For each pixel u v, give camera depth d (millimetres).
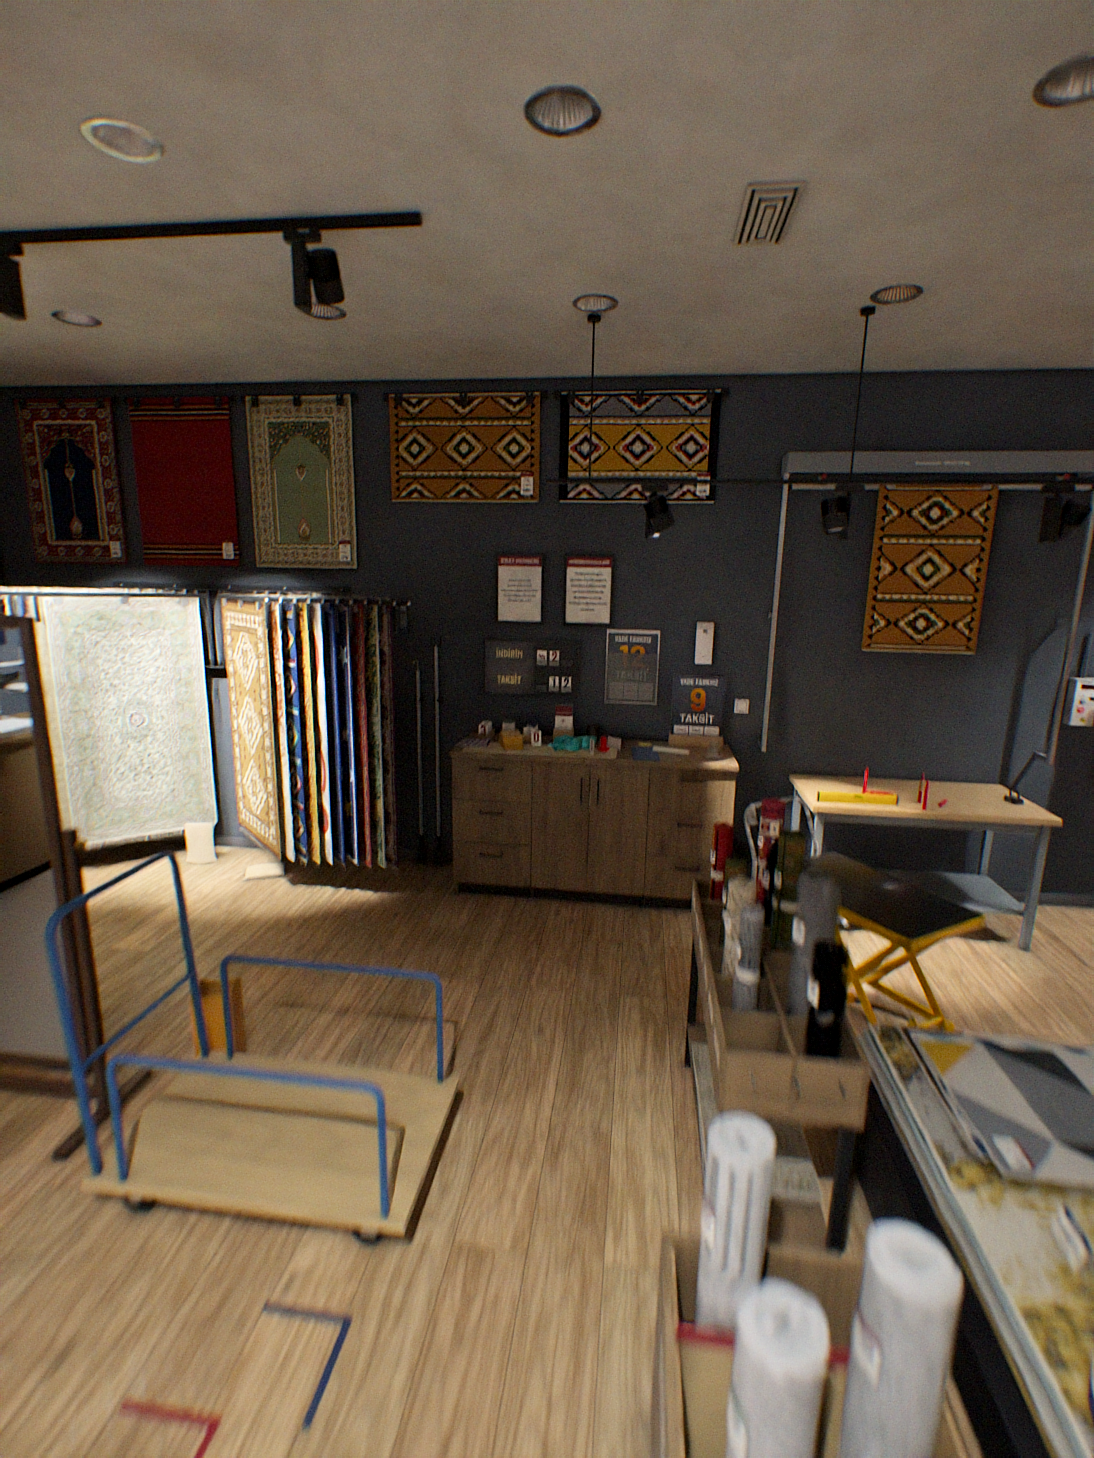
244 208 2195
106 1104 2375
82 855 4603
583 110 1747
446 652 4335
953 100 1649
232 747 4660
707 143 1827
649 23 1441
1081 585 3663
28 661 2070
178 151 1907
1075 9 1386
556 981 3254
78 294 2896
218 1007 2526
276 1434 1511
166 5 1420
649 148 1853
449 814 4554
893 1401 1051
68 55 1562
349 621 3686
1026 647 3895
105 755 4233
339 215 2226
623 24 1445
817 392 3772
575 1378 1629
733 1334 1261
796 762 4191
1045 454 3547
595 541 4082
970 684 3973
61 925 2248
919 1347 1018
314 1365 1645
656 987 3221
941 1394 1051
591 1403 1580
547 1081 2599
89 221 2295
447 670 4358
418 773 4469
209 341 3441
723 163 1912
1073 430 3652
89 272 2683
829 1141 2343
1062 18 1408
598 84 1620
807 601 3997
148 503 4372
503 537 4147
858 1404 1101
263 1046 2762
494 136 1816
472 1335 1717
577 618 4177
